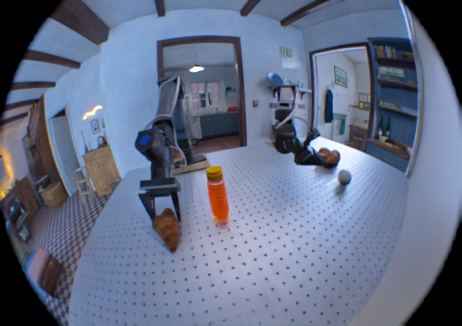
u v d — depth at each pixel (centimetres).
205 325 11.0
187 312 13.1
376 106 82.3
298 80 191.0
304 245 24.7
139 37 96.2
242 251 26.0
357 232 22.6
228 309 14.2
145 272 19.4
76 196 168.2
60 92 86.6
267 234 29.5
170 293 16.2
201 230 32.1
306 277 17.6
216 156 79.6
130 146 151.3
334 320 7.0
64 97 98.2
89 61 100.9
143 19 83.3
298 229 29.3
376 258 13.5
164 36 108.9
